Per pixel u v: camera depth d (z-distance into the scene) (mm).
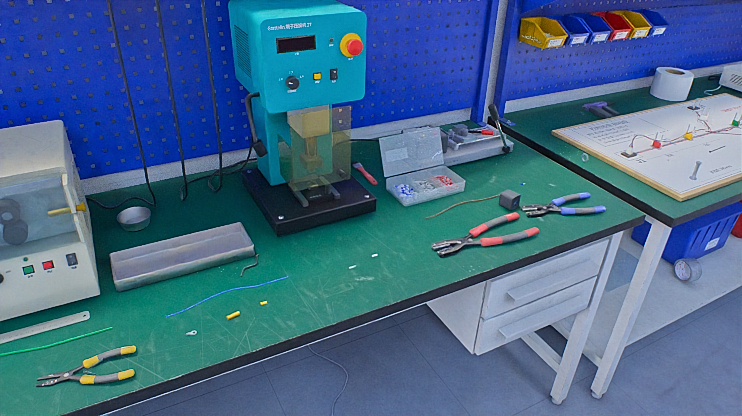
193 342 969
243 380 1885
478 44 1764
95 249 1204
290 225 1250
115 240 1237
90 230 1195
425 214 1372
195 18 1306
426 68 1711
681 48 2309
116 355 925
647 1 2055
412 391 1864
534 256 1238
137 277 1083
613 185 1539
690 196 1477
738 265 2280
